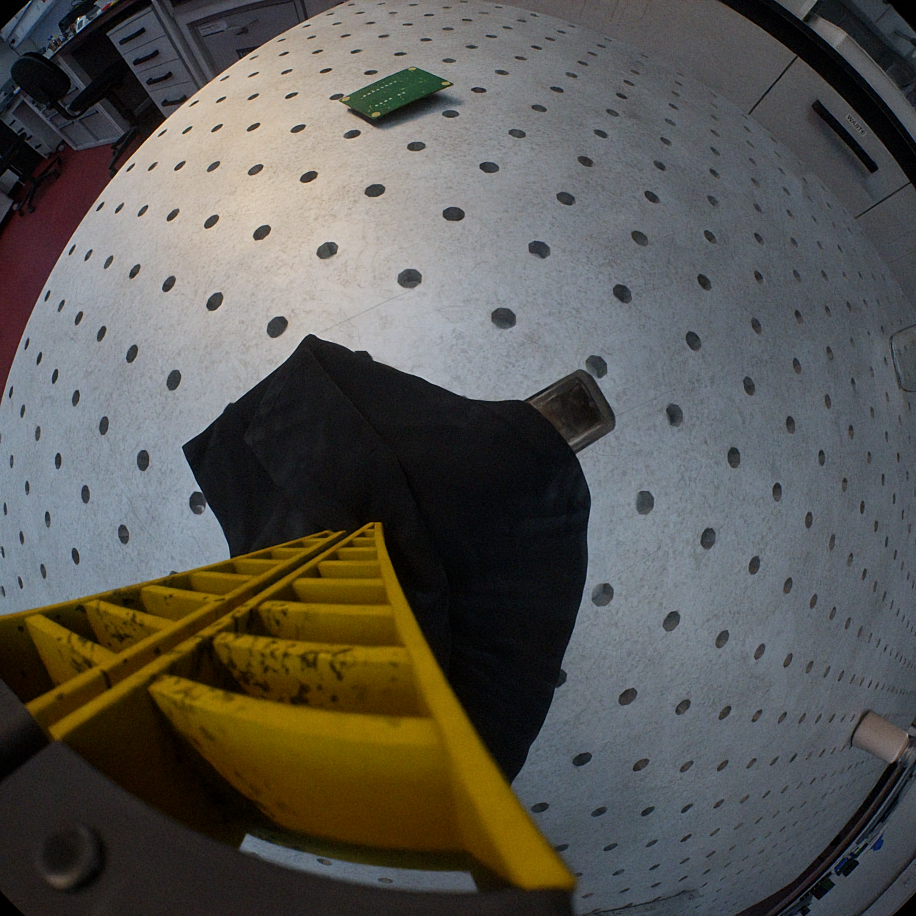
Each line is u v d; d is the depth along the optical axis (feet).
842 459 0.541
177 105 2.216
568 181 0.534
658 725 0.486
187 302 0.487
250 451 0.473
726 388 0.525
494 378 0.503
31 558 0.428
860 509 0.557
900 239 0.784
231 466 0.469
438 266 0.509
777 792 0.487
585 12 0.881
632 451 0.508
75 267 0.473
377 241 0.507
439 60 0.551
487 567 0.399
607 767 0.477
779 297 0.551
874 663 0.530
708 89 0.622
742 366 0.530
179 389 0.479
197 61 1.538
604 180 0.539
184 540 0.466
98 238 0.480
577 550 0.439
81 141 2.526
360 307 0.500
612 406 0.510
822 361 0.552
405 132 0.526
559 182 0.532
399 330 0.501
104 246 0.481
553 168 0.534
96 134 2.463
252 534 0.432
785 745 0.496
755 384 0.530
